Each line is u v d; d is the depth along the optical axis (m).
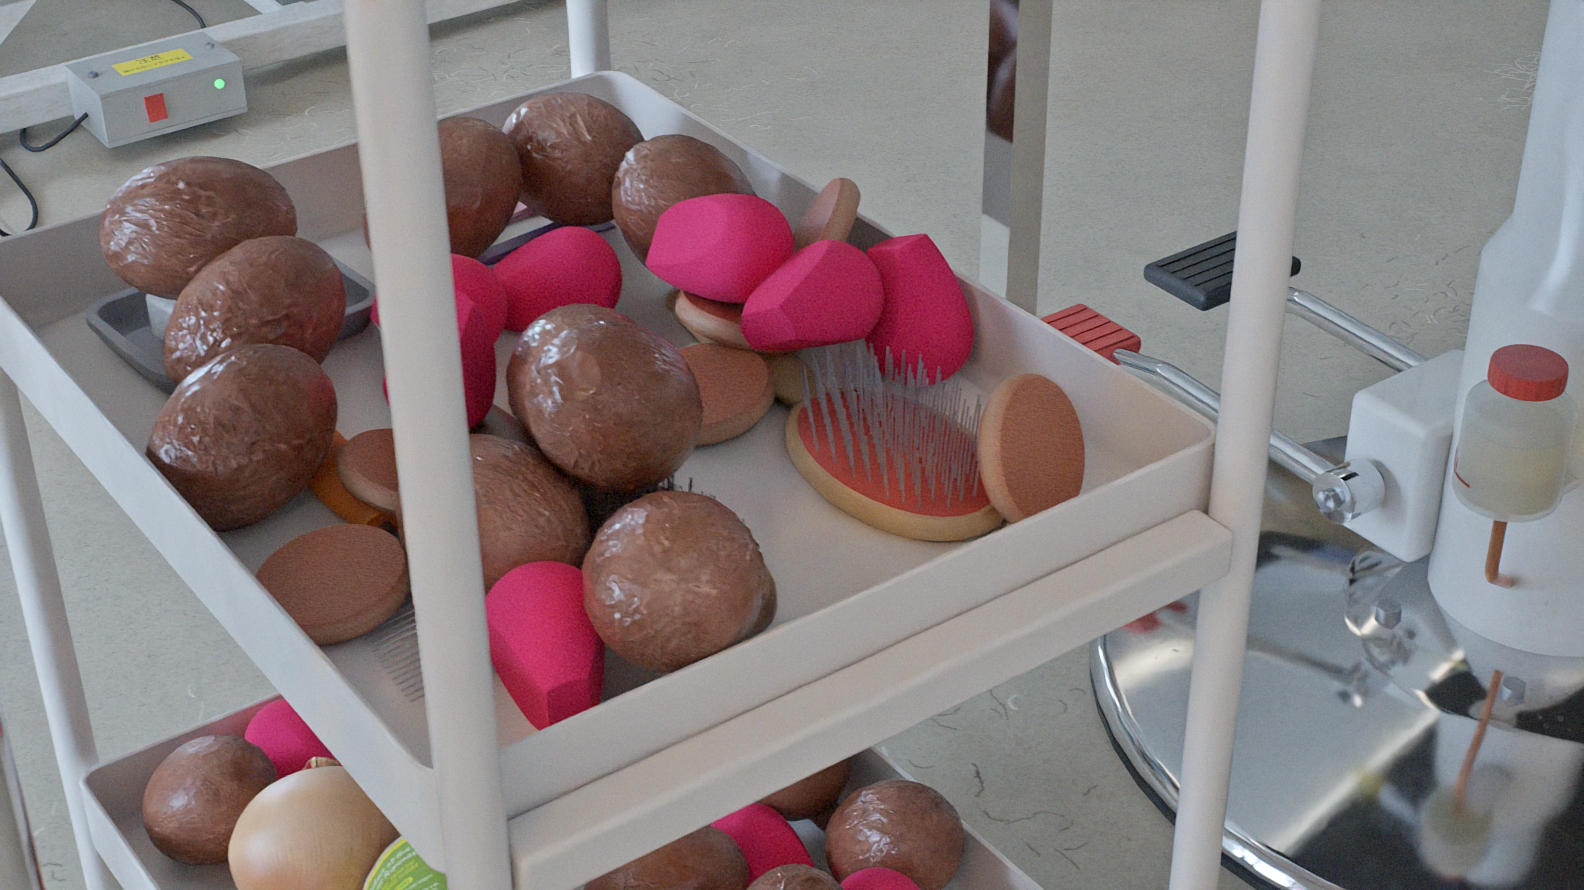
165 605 1.574
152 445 0.825
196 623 1.556
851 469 0.847
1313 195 2.088
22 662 1.521
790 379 0.913
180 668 1.514
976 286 0.919
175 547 0.814
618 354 0.768
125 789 1.122
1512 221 1.325
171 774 1.069
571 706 0.731
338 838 1.017
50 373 0.883
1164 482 0.812
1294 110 0.733
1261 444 0.801
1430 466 1.403
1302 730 1.386
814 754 0.729
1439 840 1.309
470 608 0.619
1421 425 1.396
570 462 0.779
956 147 2.183
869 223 0.968
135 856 1.053
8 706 1.482
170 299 0.935
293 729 1.123
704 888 1.019
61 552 1.629
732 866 1.030
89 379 0.942
